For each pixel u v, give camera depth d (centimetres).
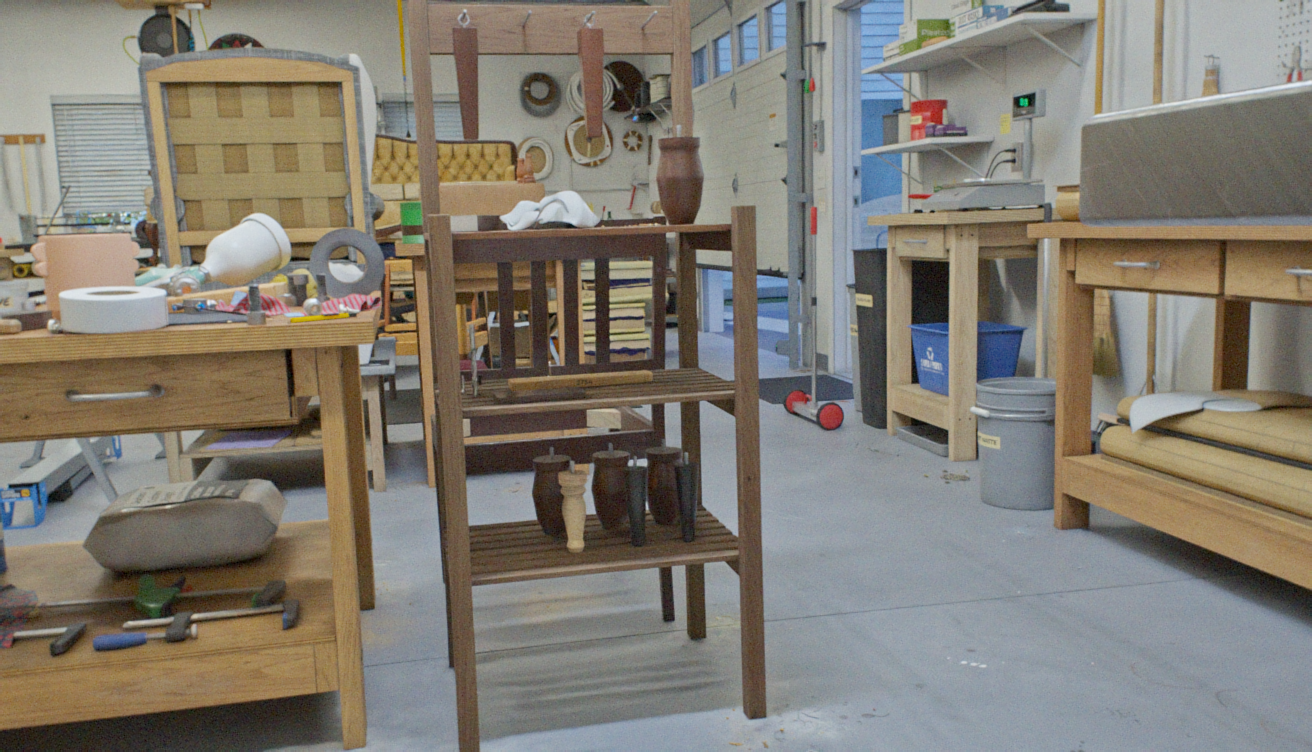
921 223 424.7
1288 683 222.4
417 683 235.1
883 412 491.8
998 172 478.2
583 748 203.4
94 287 208.2
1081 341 324.3
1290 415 276.9
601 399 204.2
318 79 405.2
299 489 416.8
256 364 193.9
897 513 354.5
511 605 280.4
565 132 1104.1
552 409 200.7
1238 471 269.4
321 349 196.0
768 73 731.0
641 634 257.9
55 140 1019.7
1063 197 318.2
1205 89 350.0
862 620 262.4
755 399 204.1
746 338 202.2
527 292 508.3
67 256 206.3
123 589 234.5
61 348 182.0
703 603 252.7
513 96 1092.0
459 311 560.6
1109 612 263.8
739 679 231.1
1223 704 214.1
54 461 414.9
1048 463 351.1
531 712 219.0
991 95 480.4
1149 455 299.8
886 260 479.8
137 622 210.5
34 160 1014.9
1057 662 235.8
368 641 260.1
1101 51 389.7
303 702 228.2
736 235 199.4
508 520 361.3
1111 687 223.0
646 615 269.8
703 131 890.8
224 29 1032.4
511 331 246.8
